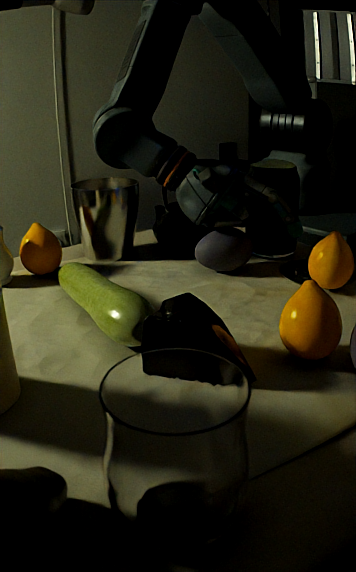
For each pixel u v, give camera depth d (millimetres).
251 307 557
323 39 983
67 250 771
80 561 247
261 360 451
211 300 578
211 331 400
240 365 403
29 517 212
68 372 439
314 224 869
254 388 409
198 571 241
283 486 303
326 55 995
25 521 208
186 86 1712
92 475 317
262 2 1741
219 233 636
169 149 619
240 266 646
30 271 653
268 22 737
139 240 808
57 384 421
